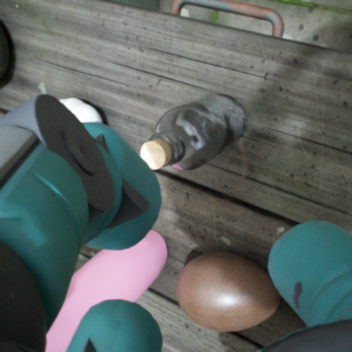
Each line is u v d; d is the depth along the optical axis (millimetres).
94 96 351
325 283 100
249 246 326
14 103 401
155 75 317
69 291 281
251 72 280
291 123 279
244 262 302
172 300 391
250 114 290
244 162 303
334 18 967
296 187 292
